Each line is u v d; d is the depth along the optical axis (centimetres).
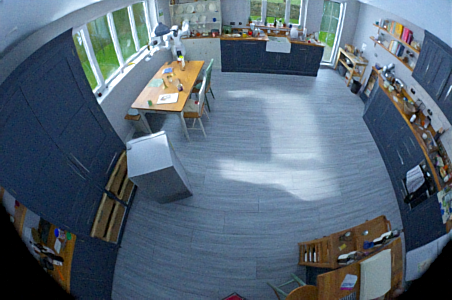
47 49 54.5
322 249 90.8
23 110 35.2
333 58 445.8
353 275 38.3
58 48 66.5
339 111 305.8
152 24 324.2
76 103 93.5
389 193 145.1
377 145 222.6
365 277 31.0
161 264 102.4
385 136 205.6
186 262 111.0
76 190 76.3
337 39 407.2
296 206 169.4
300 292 49.9
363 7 307.1
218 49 406.6
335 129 268.2
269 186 196.2
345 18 354.4
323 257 83.2
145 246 117.3
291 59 392.9
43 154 50.2
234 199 183.0
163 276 89.0
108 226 111.9
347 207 152.6
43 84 55.7
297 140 255.5
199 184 198.8
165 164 132.0
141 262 97.1
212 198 183.5
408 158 135.3
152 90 239.3
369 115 262.8
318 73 429.1
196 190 191.4
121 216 129.9
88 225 72.6
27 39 46.3
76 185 78.3
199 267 107.7
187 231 144.8
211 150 244.2
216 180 204.7
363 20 321.3
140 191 179.2
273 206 173.0
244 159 231.8
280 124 285.0
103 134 129.0
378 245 48.3
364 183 174.5
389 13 213.1
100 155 119.6
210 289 84.0
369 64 323.1
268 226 151.9
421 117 148.0
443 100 84.5
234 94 353.4
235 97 345.4
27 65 36.9
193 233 143.5
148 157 136.0
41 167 44.8
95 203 94.5
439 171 66.2
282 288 81.5
